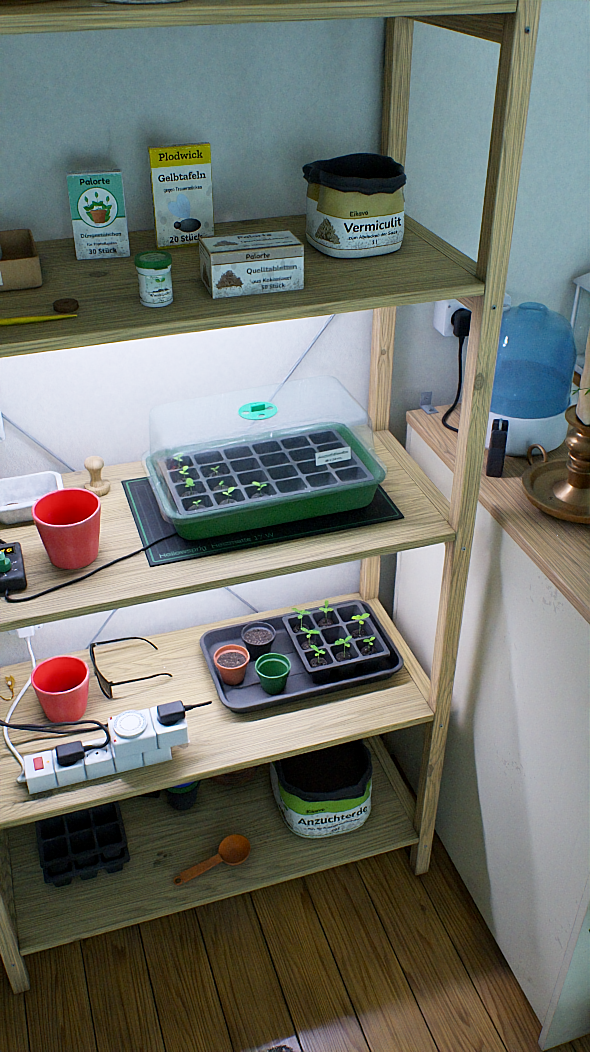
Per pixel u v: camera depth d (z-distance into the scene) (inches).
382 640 74.96
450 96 62.51
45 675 70.94
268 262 49.85
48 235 59.25
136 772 66.60
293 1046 70.64
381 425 72.83
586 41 63.36
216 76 57.23
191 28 55.33
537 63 63.13
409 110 62.16
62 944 72.36
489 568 64.39
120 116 56.76
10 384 63.81
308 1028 71.77
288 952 76.96
